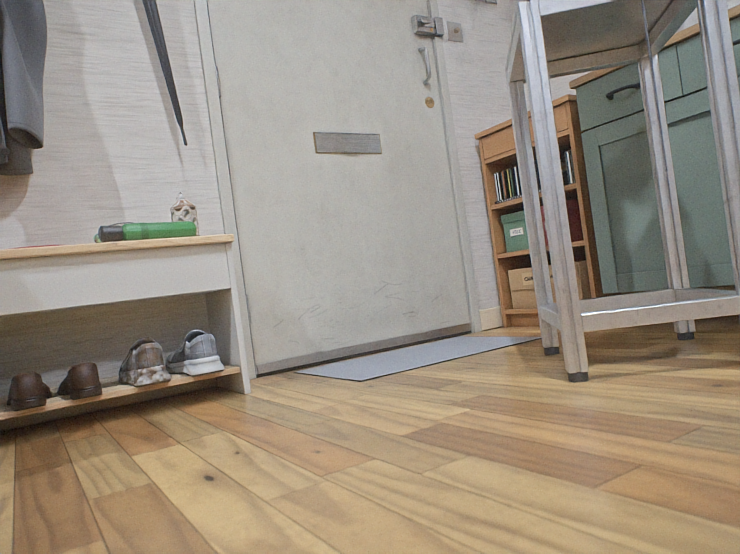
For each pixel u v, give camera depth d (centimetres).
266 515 68.7
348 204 216.4
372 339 217.3
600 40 147.6
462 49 252.7
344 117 218.4
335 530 61.8
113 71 176.6
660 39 141.9
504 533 55.8
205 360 151.7
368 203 221.1
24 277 135.8
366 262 218.5
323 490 74.7
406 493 69.8
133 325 173.9
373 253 220.5
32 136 158.2
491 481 70.0
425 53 236.2
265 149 200.6
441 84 242.9
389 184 226.8
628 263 188.7
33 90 154.4
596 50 154.4
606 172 191.9
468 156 249.6
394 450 88.3
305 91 210.6
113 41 177.2
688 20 203.3
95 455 111.5
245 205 195.3
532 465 73.6
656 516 55.1
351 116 220.1
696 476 63.3
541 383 122.8
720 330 161.6
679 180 171.6
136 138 178.5
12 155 152.3
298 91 209.1
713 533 50.5
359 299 215.7
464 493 67.3
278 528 64.4
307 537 61.0
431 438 92.1
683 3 123.6
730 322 174.2
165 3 186.4
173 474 91.3
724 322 175.8
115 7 178.3
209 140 190.5
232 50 197.1
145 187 178.8
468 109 251.8
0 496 92.0
